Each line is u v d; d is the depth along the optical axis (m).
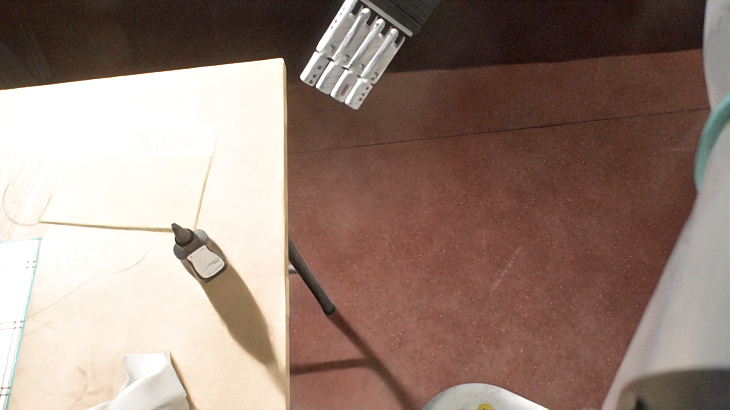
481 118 1.760
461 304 1.509
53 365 0.698
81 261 0.757
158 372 0.629
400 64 1.879
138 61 1.980
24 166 0.833
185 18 2.052
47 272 0.754
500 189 1.648
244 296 0.717
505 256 1.557
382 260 1.582
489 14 1.943
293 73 1.900
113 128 0.850
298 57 1.928
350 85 0.577
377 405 1.414
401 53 1.899
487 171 1.677
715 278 0.100
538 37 1.882
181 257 0.659
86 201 0.796
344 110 1.816
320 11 2.013
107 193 0.798
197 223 0.768
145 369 0.684
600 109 1.739
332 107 1.825
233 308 0.711
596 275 1.513
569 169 1.658
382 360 1.462
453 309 1.505
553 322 1.468
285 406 0.654
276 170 0.794
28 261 0.762
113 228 0.775
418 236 1.604
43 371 0.695
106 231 0.774
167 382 0.630
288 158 1.754
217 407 0.660
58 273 0.752
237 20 2.027
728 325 0.091
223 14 2.045
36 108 0.879
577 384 1.397
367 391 1.431
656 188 1.609
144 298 0.727
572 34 1.875
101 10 2.105
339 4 2.020
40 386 0.688
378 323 1.505
